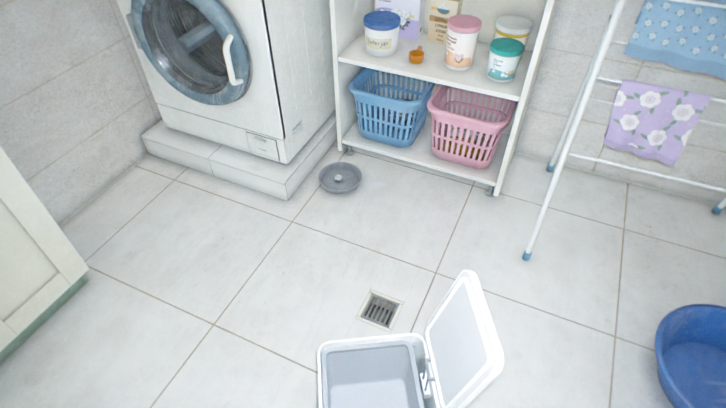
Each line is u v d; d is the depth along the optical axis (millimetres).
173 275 1526
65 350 1342
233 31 1375
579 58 1591
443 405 898
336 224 1678
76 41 1538
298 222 1687
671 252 1571
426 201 1757
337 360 1081
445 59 1554
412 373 1005
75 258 1374
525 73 1527
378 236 1636
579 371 1281
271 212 1725
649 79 1539
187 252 1594
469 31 1436
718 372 1268
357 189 1807
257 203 1759
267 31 1371
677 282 1485
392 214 1711
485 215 1702
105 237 1646
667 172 1726
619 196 1764
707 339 1317
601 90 1631
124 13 1567
